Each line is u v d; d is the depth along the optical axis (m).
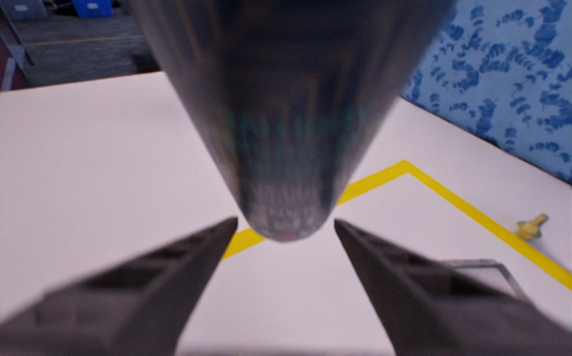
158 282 0.052
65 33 3.401
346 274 0.339
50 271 0.315
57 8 4.327
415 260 0.073
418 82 0.709
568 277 0.359
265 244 0.364
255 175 0.057
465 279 0.057
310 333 0.285
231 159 0.054
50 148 0.483
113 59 2.866
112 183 0.429
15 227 0.356
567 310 0.325
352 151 0.052
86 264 0.324
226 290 0.313
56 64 2.660
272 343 0.275
